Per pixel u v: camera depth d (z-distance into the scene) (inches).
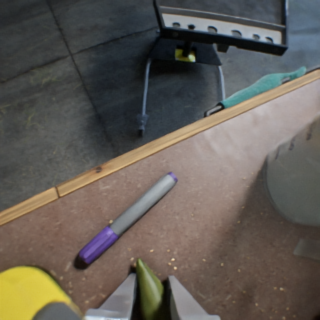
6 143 45.59
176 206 9.83
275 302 8.83
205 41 22.27
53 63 53.18
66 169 45.14
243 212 10.00
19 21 57.04
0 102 48.54
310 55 63.08
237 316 8.55
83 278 8.53
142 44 57.41
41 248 8.72
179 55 52.44
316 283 9.21
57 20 58.10
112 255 8.94
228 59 58.54
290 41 64.07
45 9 59.24
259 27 23.79
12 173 43.72
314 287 9.15
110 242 8.57
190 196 10.02
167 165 10.37
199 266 9.10
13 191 42.61
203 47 52.21
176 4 23.81
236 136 11.18
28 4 59.49
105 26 58.59
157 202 9.81
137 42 57.51
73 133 47.74
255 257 9.39
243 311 8.63
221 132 11.17
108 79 52.87
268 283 9.07
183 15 23.15
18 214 9.05
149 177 10.12
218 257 9.28
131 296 6.41
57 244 8.84
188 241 9.40
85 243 8.98
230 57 58.86
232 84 55.83
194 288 8.79
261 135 11.35
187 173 10.34
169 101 52.33
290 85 12.70
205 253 9.29
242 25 23.63
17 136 46.33
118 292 6.61
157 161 10.39
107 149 47.30
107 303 5.79
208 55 52.44
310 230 9.99
